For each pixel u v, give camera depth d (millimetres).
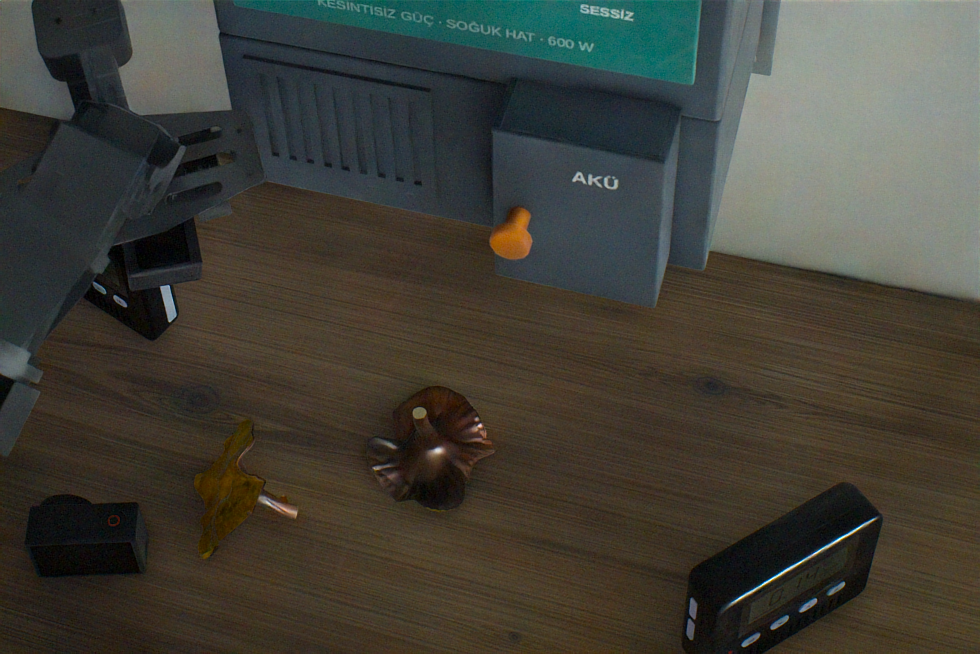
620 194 854
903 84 1062
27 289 781
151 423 1156
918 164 1104
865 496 1071
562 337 1180
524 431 1127
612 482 1093
